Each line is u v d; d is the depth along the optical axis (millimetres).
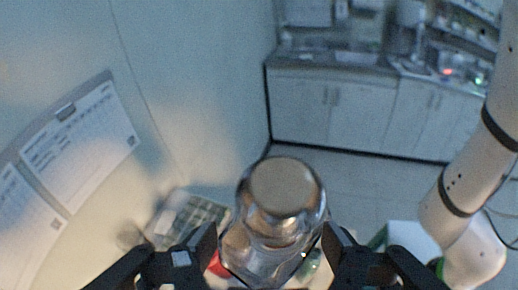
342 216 1208
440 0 750
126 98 453
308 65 1253
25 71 175
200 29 690
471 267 127
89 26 290
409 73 976
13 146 171
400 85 1045
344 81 1239
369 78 1145
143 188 548
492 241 106
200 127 812
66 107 282
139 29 433
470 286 113
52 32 207
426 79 902
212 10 731
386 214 1118
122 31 384
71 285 261
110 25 344
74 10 235
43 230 225
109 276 50
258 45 1313
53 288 203
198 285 51
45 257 214
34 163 221
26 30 143
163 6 484
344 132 1500
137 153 517
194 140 784
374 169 1466
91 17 285
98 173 387
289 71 1369
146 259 70
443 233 220
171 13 526
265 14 1367
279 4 1517
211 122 889
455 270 171
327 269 386
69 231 299
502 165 89
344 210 1241
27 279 138
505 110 71
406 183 1263
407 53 1283
